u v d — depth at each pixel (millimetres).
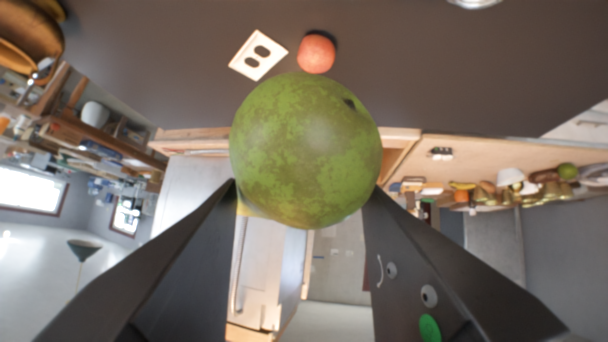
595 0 137
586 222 1460
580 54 202
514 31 212
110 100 2078
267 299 669
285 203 60
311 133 53
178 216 849
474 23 223
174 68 397
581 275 1420
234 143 62
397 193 1184
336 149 55
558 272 1699
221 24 293
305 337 1885
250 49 345
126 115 2452
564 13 164
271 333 650
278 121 54
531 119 379
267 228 761
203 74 417
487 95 351
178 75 420
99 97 2011
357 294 3180
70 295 1470
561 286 1622
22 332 816
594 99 265
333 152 55
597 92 248
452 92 371
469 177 850
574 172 502
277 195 59
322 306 2968
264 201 63
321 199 59
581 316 1317
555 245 1808
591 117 478
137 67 388
